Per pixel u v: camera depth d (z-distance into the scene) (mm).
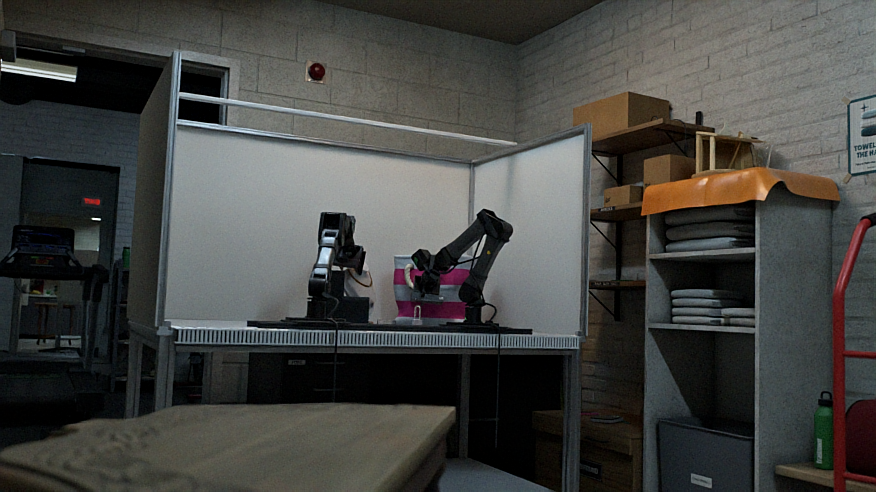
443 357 4517
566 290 3076
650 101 3564
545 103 4558
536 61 4685
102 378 7801
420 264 2927
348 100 4344
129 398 3024
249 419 1113
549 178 3237
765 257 2675
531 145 3365
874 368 2673
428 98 4577
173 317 3168
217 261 3259
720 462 2780
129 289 3055
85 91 7915
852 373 2744
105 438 925
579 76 4291
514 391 4549
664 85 3689
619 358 3828
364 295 3171
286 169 3414
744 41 3279
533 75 4702
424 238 3697
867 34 2783
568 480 2887
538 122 4616
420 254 2935
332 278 2895
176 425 1044
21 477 747
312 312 2539
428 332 2649
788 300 2716
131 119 8110
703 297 3011
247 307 3305
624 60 3954
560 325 3096
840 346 1811
